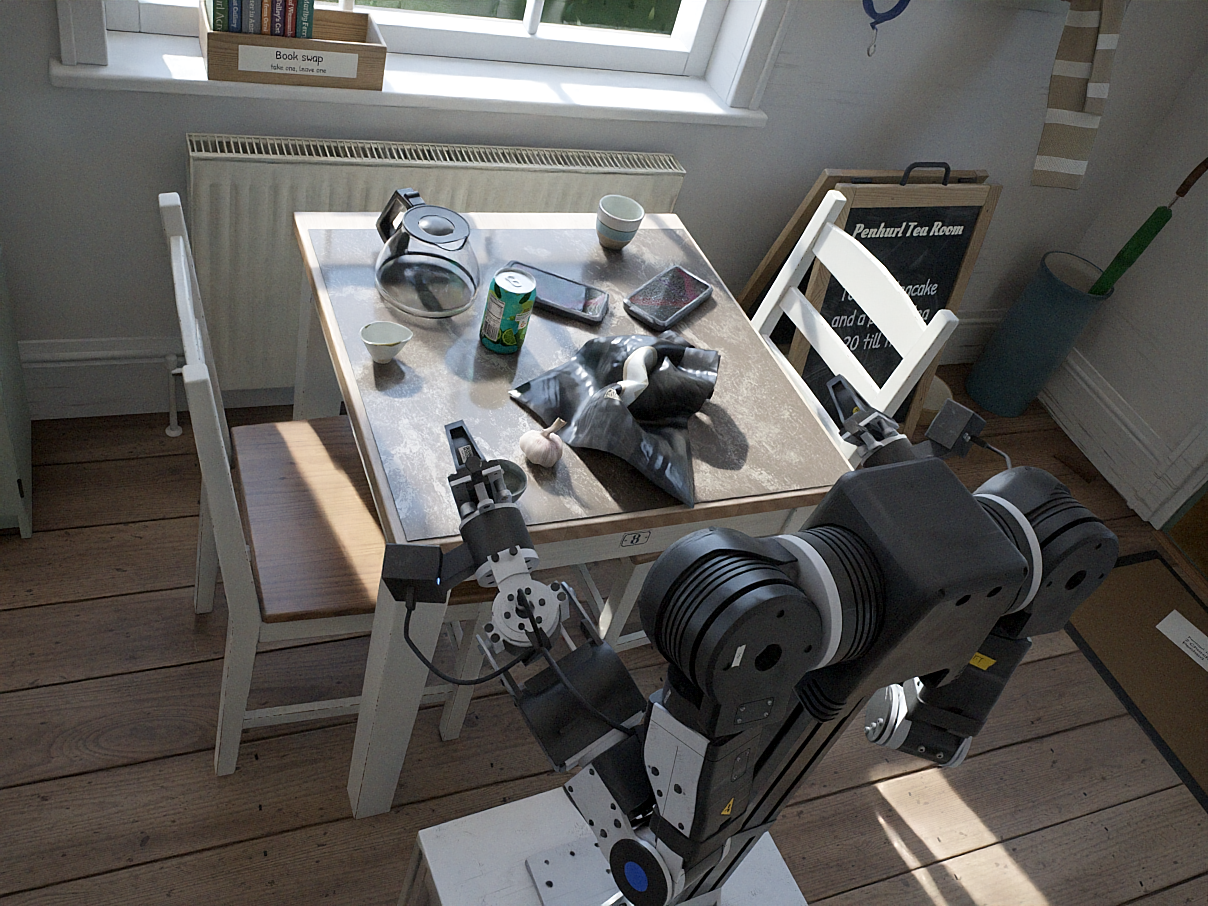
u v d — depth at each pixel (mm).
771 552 727
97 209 1910
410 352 1473
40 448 2126
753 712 706
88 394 2172
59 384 2129
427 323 1528
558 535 1322
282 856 1676
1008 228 2871
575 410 1469
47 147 1797
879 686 772
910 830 2004
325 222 1646
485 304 1493
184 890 1603
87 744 1724
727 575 686
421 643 1420
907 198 2186
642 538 1442
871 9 2103
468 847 1278
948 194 2233
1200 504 2757
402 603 1335
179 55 1799
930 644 751
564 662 848
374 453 1322
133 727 1764
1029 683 2354
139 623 1904
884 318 1742
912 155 2539
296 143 1881
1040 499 828
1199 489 2757
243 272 1976
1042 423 3115
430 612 1373
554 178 2071
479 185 2021
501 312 1465
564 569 2248
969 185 2254
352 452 1715
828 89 2302
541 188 2077
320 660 1943
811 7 2133
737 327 1723
